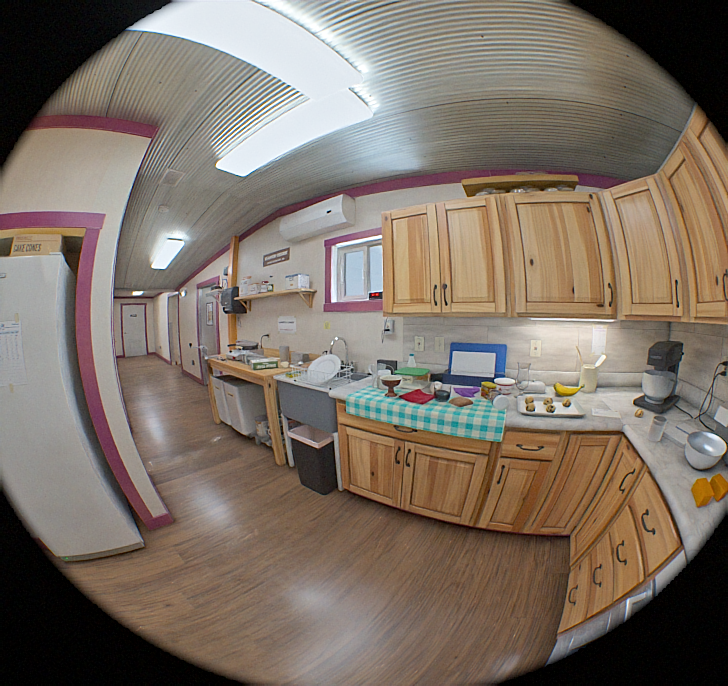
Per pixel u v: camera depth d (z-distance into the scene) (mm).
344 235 2038
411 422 1122
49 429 312
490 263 1184
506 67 418
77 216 488
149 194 1468
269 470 1719
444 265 1311
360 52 472
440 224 1301
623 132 436
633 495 337
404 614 455
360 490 1348
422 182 1634
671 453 283
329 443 1495
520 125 800
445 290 1320
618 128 434
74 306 750
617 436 618
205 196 1875
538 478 806
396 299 1488
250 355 2194
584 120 534
